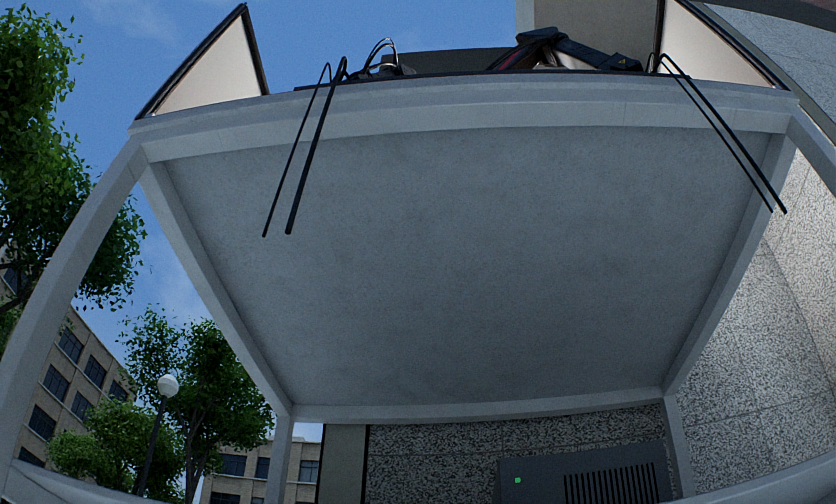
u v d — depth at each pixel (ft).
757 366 4.641
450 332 3.797
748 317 5.125
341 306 3.607
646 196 2.793
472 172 2.735
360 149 2.647
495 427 4.734
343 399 4.641
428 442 4.705
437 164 2.705
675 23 3.745
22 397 1.426
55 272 1.775
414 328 3.771
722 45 3.005
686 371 4.013
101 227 2.095
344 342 3.936
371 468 4.561
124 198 2.299
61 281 1.773
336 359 4.124
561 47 3.317
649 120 2.265
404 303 3.560
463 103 2.284
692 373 4.776
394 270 3.317
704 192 2.738
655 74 2.429
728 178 2.643
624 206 2.859
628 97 2.239
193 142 2.442
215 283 3.363
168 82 2.949
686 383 4.707
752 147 2.458
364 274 3.353
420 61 10.625
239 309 3.686
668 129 2.446
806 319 4.857
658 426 4.434
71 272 1.849
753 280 5.495
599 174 2.701
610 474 2.399
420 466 4.531
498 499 2.540
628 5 7.718
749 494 1.064
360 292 3.487
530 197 2.845
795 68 5.422
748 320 5.095
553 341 3.871
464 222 3.000
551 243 3.102
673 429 4.083
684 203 2.812
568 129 2.504
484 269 3.288
